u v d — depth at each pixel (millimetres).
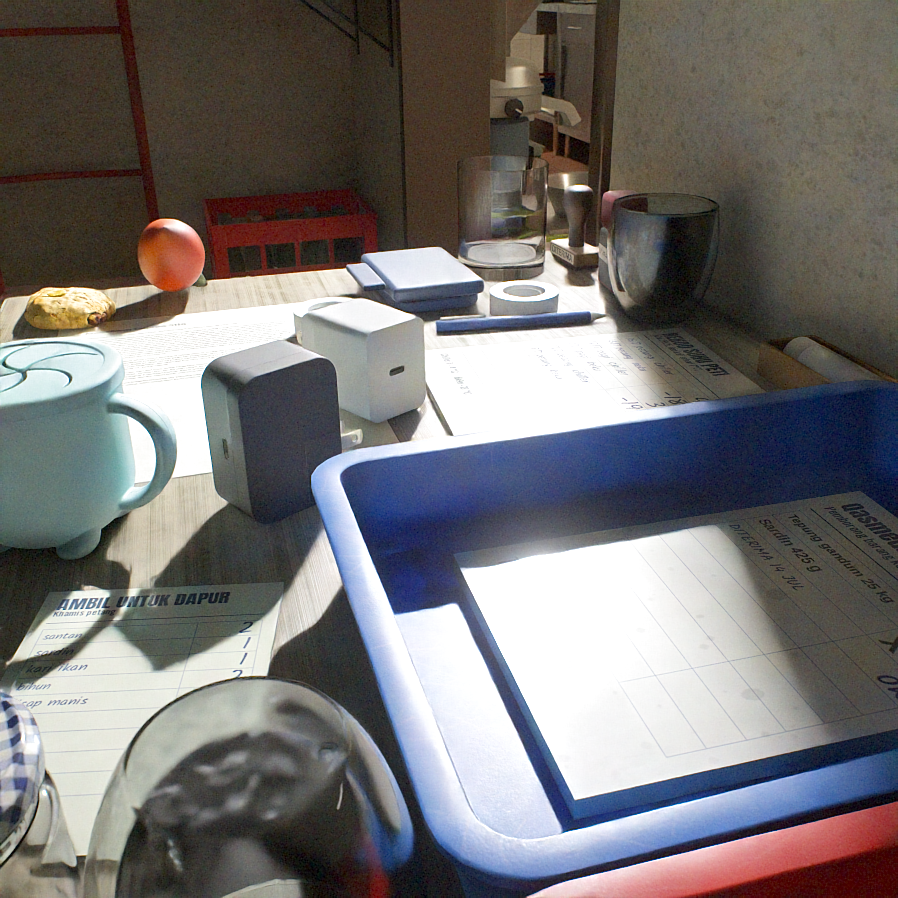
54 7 2116
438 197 1905
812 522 456
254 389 456
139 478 535
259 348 488
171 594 430
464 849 245
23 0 2095
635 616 391
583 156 5888
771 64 703
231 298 837
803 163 682
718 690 350
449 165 1883
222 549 469
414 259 852
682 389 626
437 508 461
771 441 502
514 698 362
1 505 433
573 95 5581
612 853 243
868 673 358
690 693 349
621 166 966
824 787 261
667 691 350
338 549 374
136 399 447
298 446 485
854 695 347
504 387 634
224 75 2263
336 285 868
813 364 614
